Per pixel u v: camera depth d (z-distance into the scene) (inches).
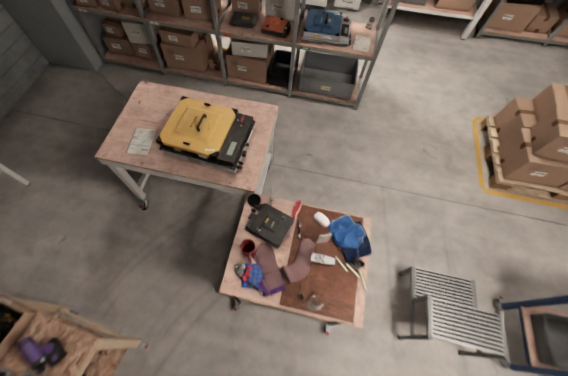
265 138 81.14
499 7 138.78
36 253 97.53
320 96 126.52
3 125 121.34
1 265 95.64
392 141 121.05
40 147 116.73
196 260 97.33
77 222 102.66
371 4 164.35
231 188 75.55
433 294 84.77
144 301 91.23
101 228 101.80
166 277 94.65
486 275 96.74
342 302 62.61
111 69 137.40
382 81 136.83
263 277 64.62
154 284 93.59
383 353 85.87
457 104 131.05
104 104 127.53
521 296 93.98
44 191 107.94
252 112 85.33
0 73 118.87
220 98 87.61
